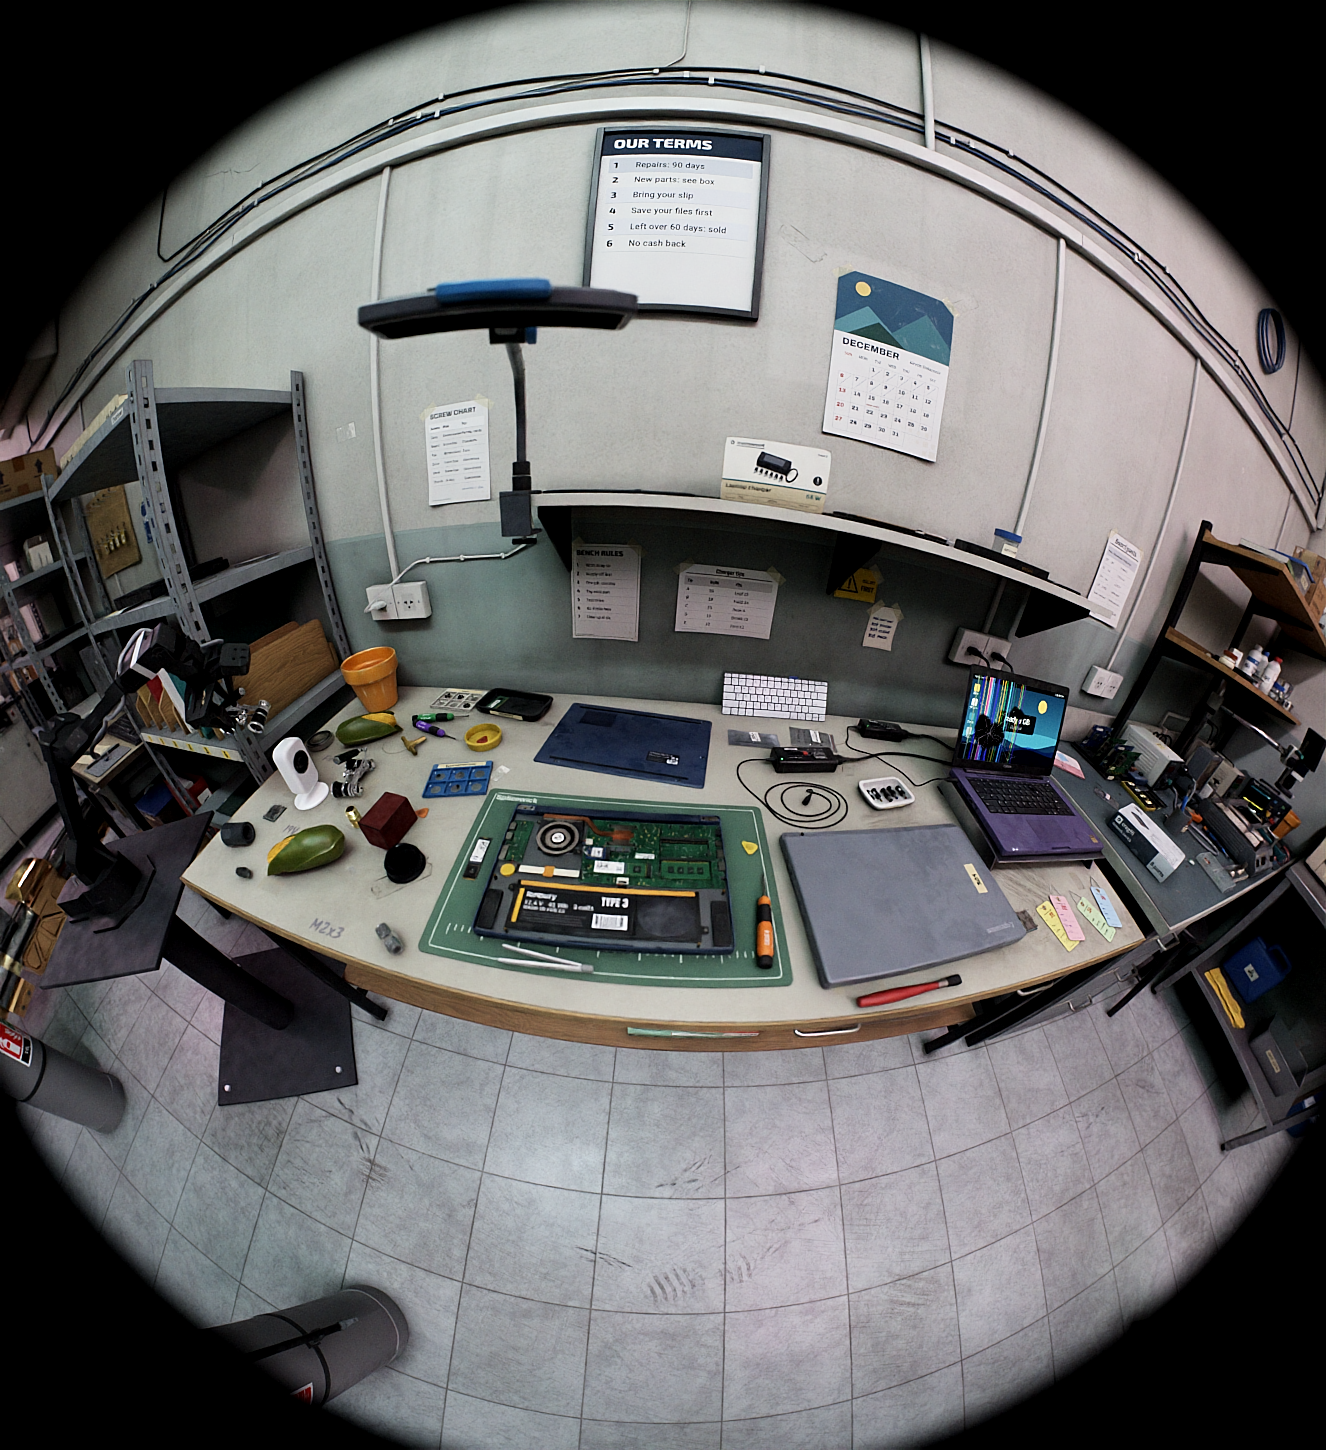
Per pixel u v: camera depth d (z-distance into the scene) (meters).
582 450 0.625
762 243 0.358
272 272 0.265
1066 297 0.274
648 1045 0.731
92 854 0.279
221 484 0.560
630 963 0.421
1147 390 0.320
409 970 0.373
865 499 0.647
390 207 0.253
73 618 0.684
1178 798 0.677
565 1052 0.870
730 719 0.882
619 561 0.755
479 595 0.801
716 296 0.435
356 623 0.834
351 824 0.540
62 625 0.689
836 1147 0.658
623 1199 0.565
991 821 0.556
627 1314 0.324
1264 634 0.527
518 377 0.362
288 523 0.660
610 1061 0.863
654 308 0.450
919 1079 0.778
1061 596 0.501
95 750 0.532
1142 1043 0.621
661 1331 0.291
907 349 0.452
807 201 0.294
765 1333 0.275
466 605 0.814
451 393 0.540
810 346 0.483
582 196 0.306
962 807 0.632
